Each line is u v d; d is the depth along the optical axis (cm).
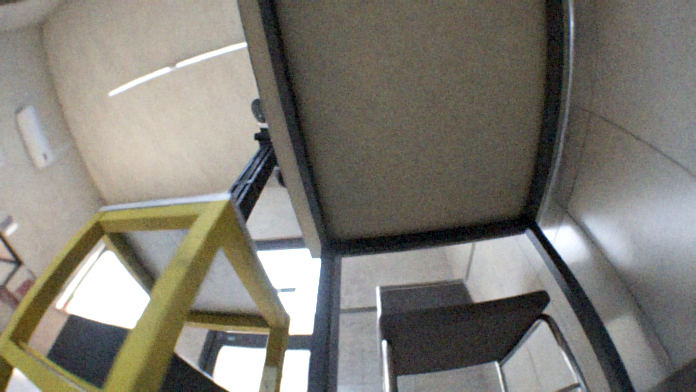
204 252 30.2
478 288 143.0
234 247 39.8
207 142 332.4
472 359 66.5
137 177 361.4
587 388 30.3
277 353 48.3
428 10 45.5
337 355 158.4
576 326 55.4
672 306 24.3
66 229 292.3
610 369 30.2
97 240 37.1
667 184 28.1
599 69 40.5
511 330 56.9
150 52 258.8
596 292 49.1
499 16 44.8
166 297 22.9
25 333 17.0
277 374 44.2
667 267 27.5
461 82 53.9
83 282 240.8
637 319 33.3
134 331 19.0
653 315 28.9
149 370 16.7
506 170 65.9
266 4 41.7
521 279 92.0
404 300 103.1
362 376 140.9
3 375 9.5
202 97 298.0
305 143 61.8
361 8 45.8
